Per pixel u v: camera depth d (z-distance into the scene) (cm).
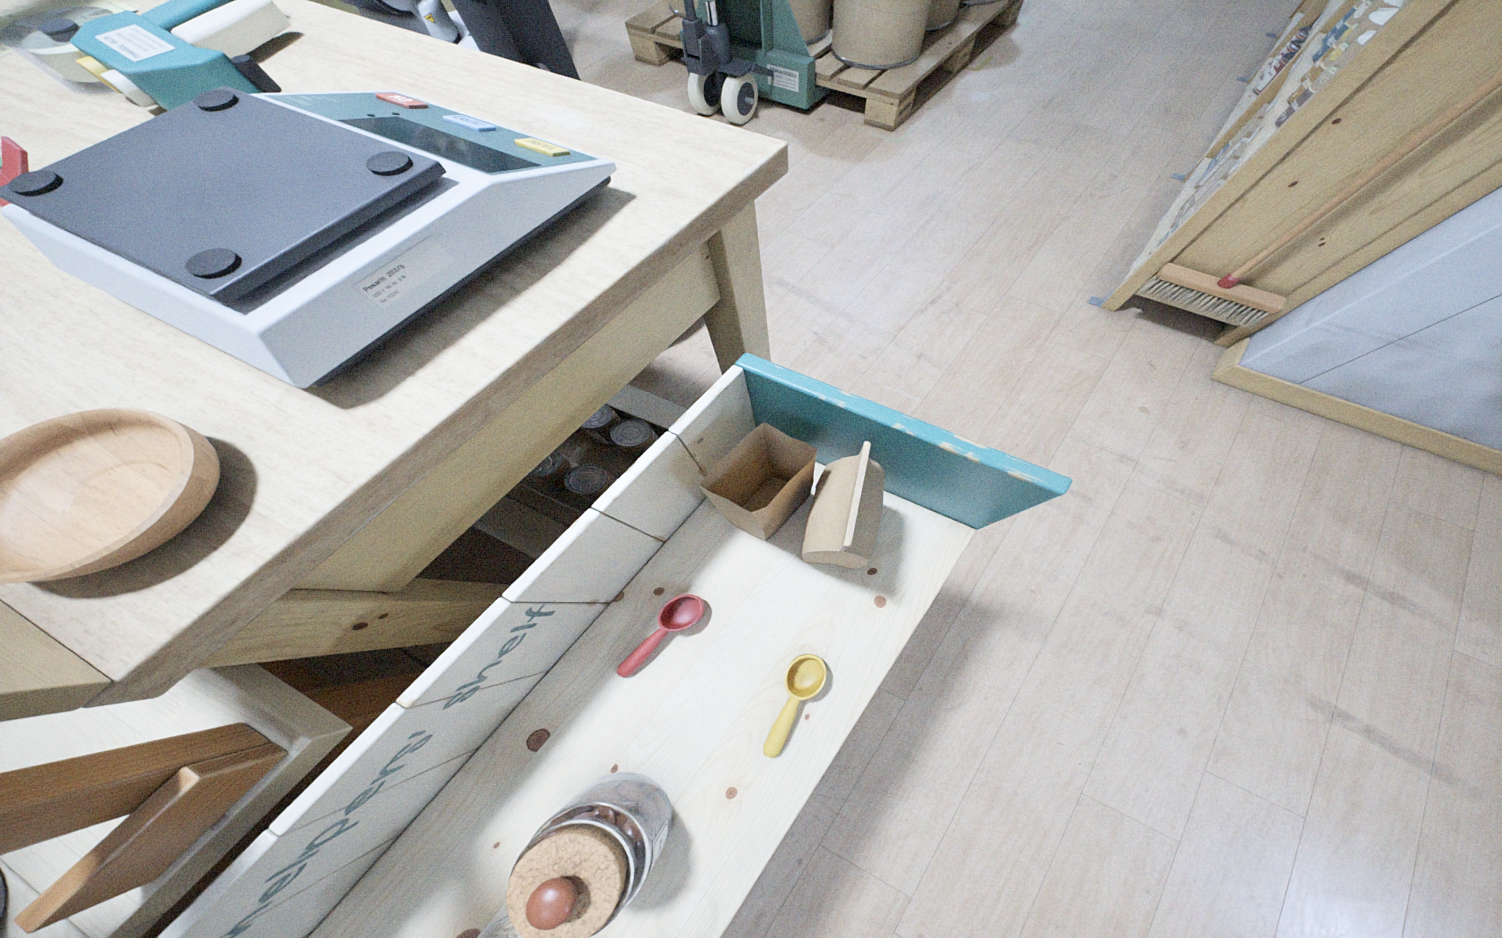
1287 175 97.4
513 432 41.1
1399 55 77.2
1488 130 80.3
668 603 47.4
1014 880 87.5
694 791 42.8
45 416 30.0
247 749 29.5
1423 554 113.1
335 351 28.3
